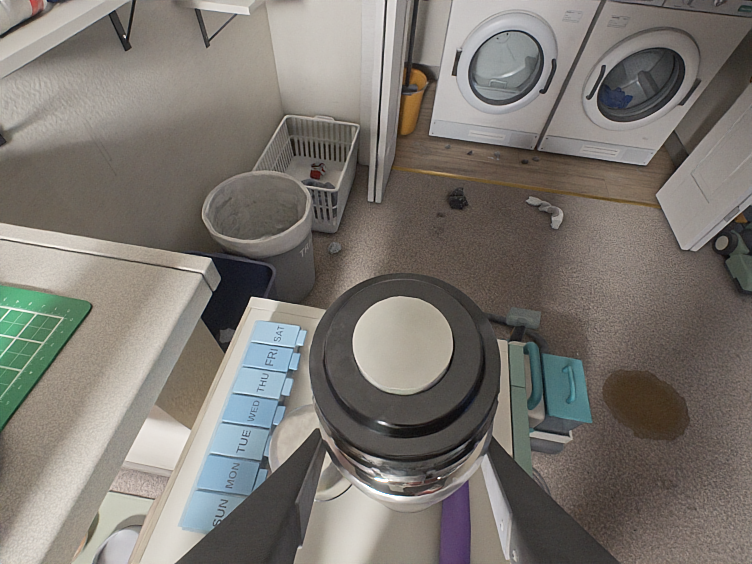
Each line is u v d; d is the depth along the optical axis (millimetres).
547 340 1391
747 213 1814
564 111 1892
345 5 1414
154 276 368
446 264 1587
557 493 1090
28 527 245
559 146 2047
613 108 1902
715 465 1157
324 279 1509
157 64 940
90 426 283
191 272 374
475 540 335
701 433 1213
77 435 279
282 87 1717
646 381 1311
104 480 282
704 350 1398
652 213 1846
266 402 372
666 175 2039
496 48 2078
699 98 2009
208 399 397
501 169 1999
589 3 1532
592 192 1921
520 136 2038
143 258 380
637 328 1442
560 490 1095
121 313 342
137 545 760
